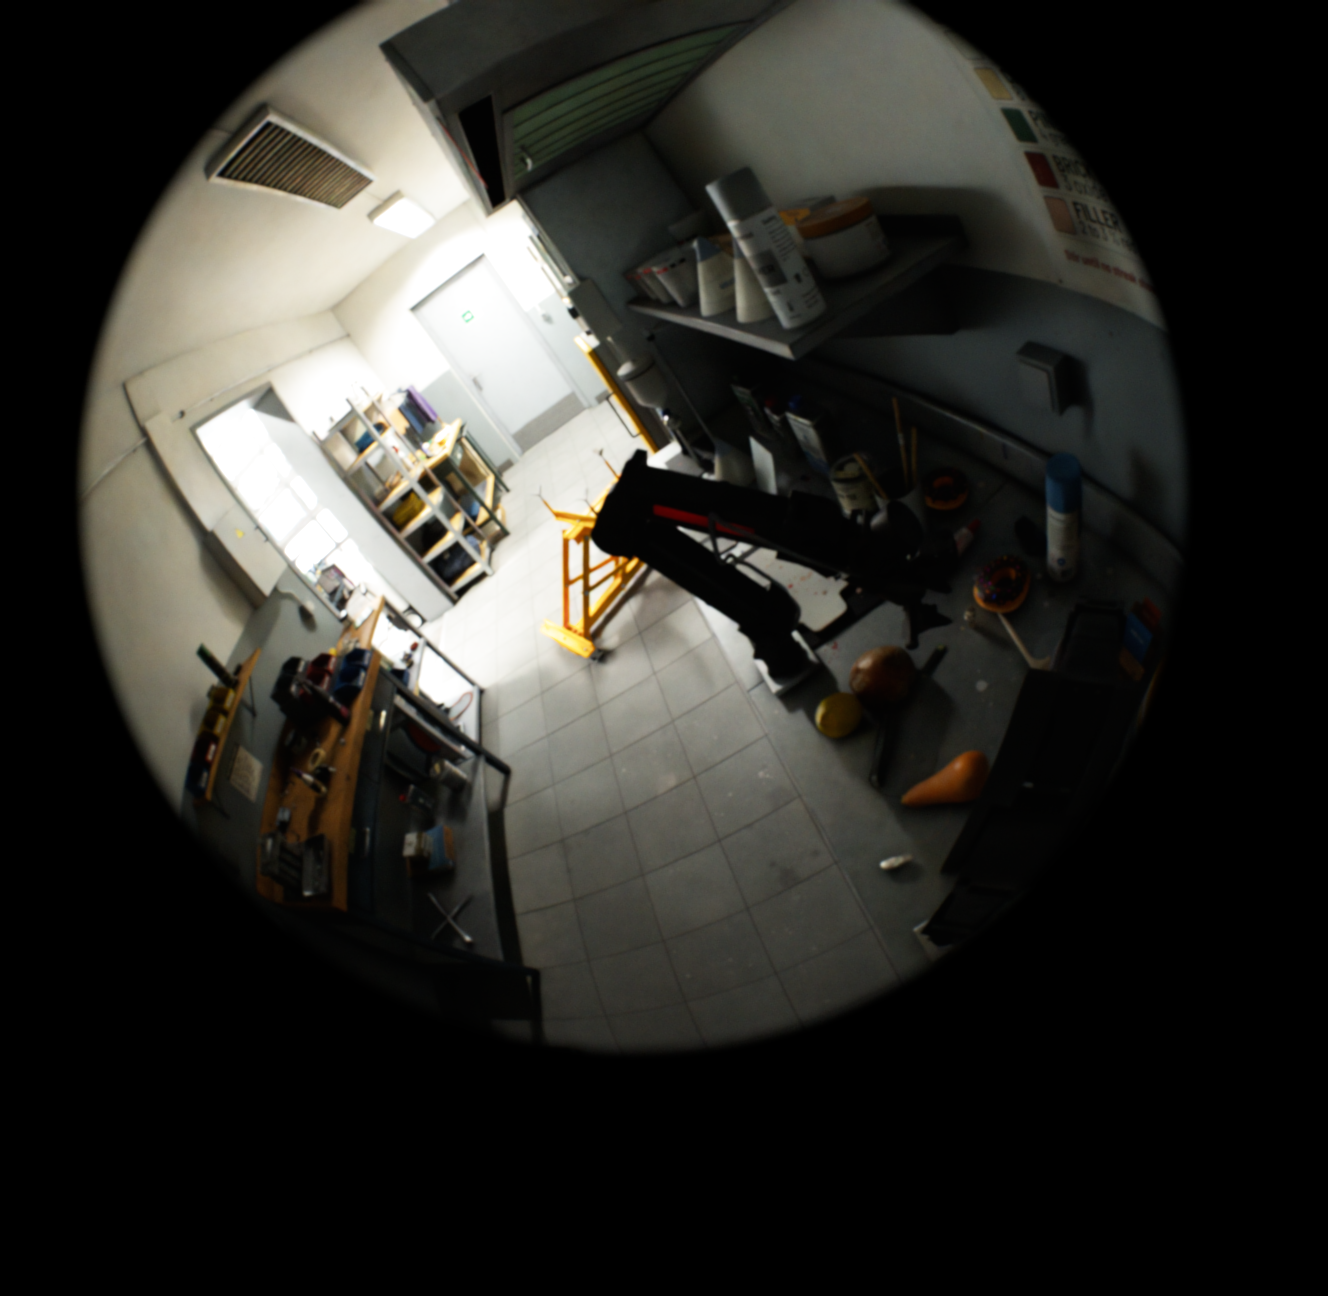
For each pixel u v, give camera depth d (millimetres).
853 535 553
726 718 1833
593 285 1354
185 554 1542
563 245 1380
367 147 1833
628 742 1988
